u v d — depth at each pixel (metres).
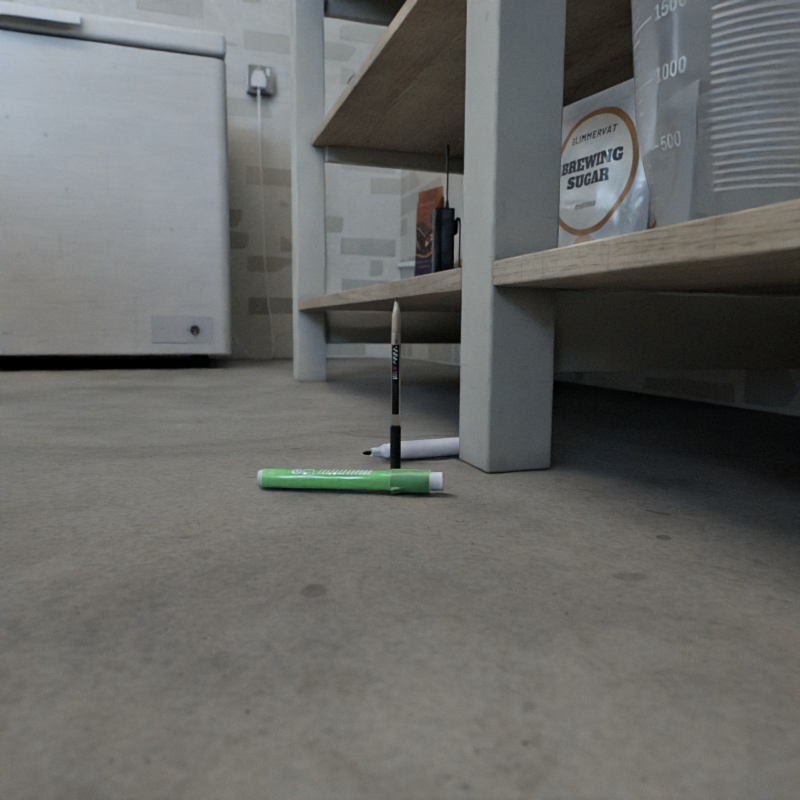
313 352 1.396
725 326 0.623
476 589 0.301
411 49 0.872
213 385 1.301
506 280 0.496
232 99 2.269
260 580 0.309
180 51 1.651
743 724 0.200
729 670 0.232
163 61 1.634
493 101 0.507
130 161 1.635
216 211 1.712
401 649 0.244
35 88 1.553
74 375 1.520
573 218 0.798
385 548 0.355
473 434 0.560
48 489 0.475
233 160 2.292
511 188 0.516
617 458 0.607
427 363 2.146
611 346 0.584
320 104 1.344
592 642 0.251
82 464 0.561
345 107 1.105
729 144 0.353
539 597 0.293
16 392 1.137
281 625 0.263
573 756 0.184
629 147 0.726
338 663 0.234
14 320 1.593
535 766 0.180
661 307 0.597
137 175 1.643
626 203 0.728
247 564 0.330
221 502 0.445
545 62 0.514
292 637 0.253
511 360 0.533
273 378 1.485
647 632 0.260
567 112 0.826
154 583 0.305
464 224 0.565
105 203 1.628
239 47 2.258
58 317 1.622
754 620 0.272
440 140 1.296
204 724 0.198
